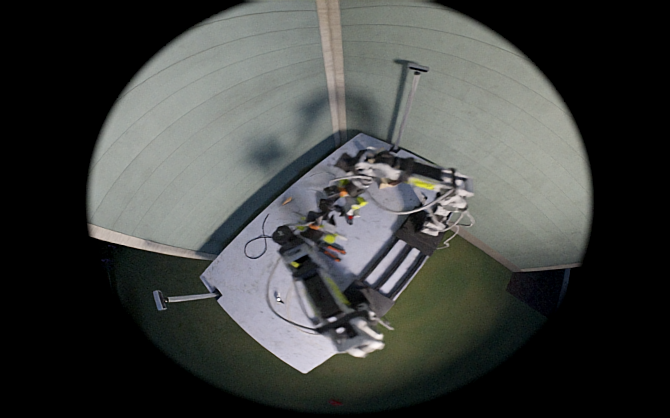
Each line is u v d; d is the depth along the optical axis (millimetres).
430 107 672
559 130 237
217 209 857
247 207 1089
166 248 607
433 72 479
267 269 693
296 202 867
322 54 612
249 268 694
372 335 227
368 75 700
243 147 756
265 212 847
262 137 812
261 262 710
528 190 561
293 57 529
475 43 232
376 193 867
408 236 715
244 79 470
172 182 512
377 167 375
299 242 388
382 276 656
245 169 867
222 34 226
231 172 796
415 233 710
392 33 378
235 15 180
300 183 927
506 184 674
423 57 431
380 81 699
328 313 254
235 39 277
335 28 451
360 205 498
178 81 265
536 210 576
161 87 231
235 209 995
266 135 824
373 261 694
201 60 266
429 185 354
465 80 413
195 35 166
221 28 201
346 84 846
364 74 706
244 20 220
